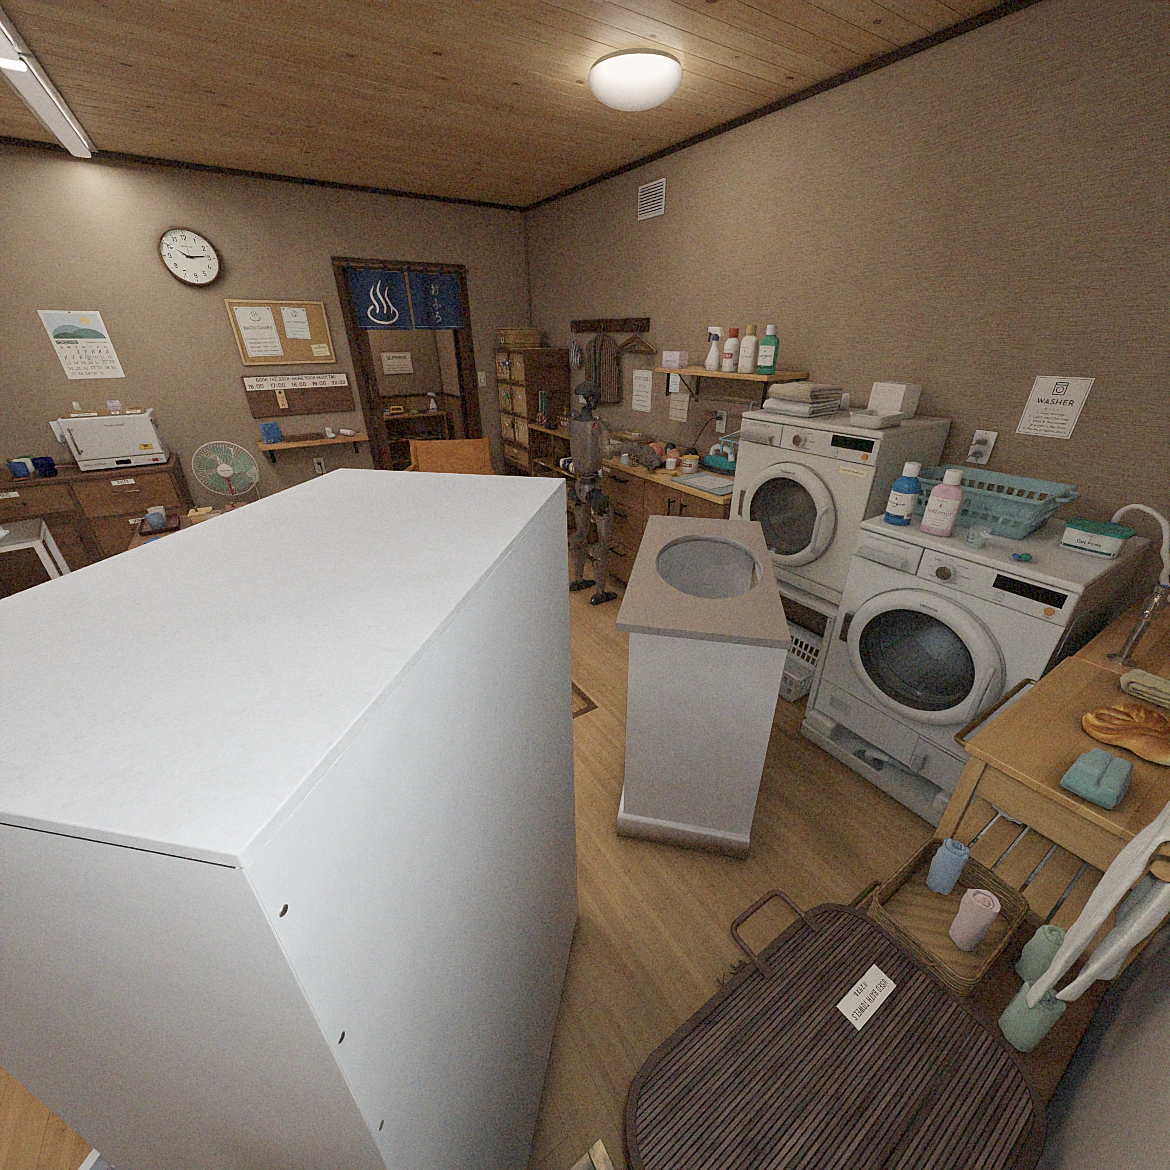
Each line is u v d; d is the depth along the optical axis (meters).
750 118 2.325
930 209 1.860
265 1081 0.410
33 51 1.817
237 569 0.570
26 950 0.377
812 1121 0.675
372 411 4.107
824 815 1.810
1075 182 1.551
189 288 3.168
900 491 1.660
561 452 3.887
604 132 2.528
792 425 2.010
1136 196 1.462
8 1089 1.189
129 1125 0.559
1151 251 1.464
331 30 1.672
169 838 0.268
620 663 2.639
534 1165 1.066
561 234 3.736
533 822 0.875
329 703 0.363
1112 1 1.418
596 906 1.531
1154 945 0.937
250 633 0.448
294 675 0.393
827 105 2.058
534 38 1.719
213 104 2.214
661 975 1.368
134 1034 0.418
